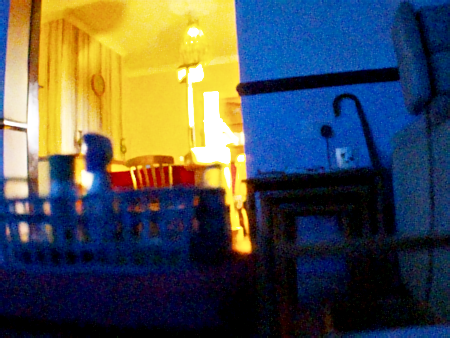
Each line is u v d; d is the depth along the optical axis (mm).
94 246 519
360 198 1277
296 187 1651
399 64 1370
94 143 645
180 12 4369
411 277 1050
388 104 1672
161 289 437
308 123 1738
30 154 2322
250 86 1796
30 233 537
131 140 6342
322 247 448
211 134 2911
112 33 4823
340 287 1649
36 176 2362
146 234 506
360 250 438
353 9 1731
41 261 562
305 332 1244
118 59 5310
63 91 4027
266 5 1825
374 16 1708
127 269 513
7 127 2137
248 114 1808
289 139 1759
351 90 1712
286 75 1781
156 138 6246
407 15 1246
